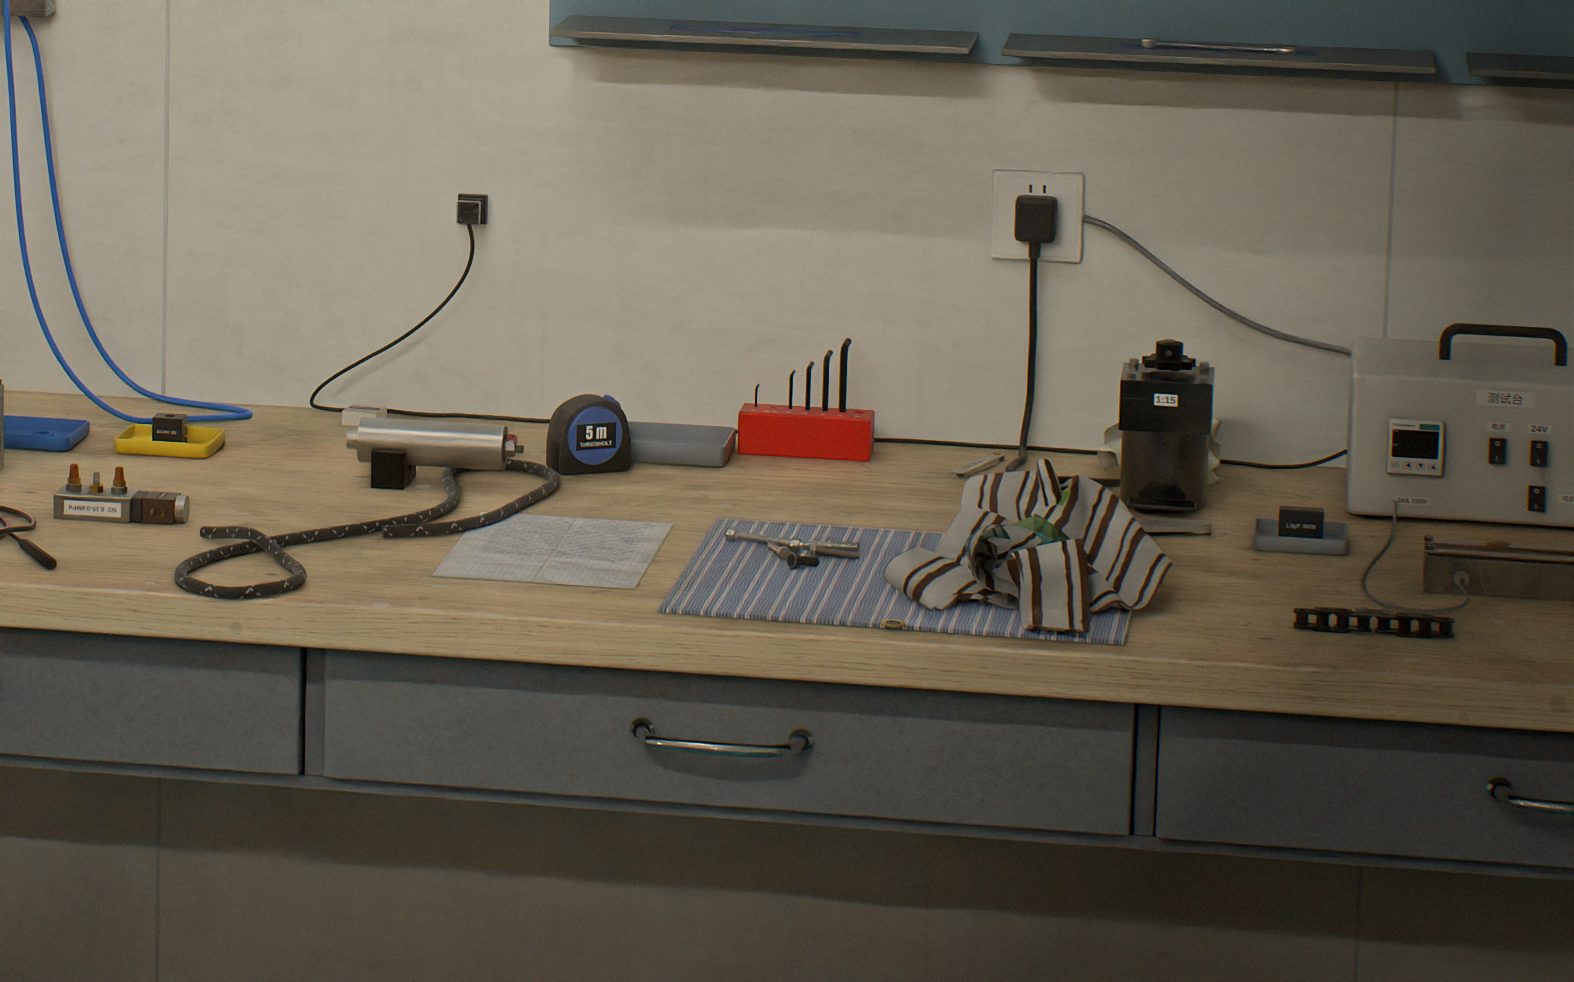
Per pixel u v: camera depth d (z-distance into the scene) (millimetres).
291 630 3754
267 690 3823
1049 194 4330
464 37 4426
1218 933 4397
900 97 4354
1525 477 4071
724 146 4391
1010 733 3710
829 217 4381
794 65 4369
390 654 3799
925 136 4354
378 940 4555
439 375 4472
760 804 3756
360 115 4454
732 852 4476
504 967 4534
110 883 4600
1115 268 4336
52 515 4030
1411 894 4357
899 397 4390
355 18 4443
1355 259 4293
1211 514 4114
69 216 4522
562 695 3776
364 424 4168
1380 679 3593
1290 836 3678
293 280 4487
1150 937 4409
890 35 4283
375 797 4537
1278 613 3768
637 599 3775
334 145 4463
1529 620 3760
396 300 4471
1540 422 4062
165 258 4508
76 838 4601
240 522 4016
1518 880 4337
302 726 3836
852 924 4463
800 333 4400
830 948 4470
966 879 4436
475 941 4536
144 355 4525
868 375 4393
